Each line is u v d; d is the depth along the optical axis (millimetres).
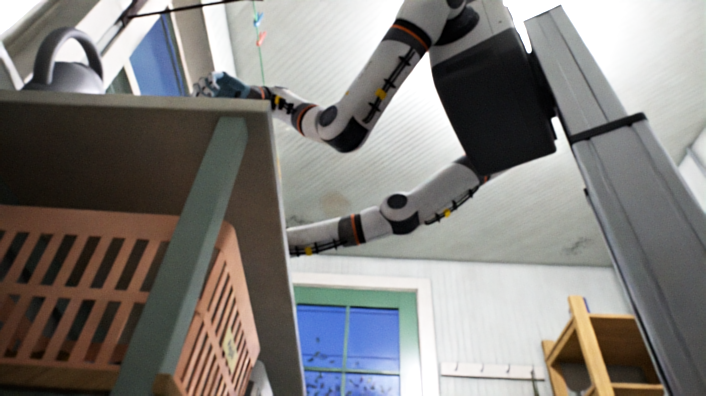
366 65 975
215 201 583
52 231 614
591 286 3092
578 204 2800
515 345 2794
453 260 3212
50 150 767
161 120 715
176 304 482
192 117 708
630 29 2058
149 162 775
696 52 2117
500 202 2816
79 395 425
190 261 519
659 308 539
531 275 3146
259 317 1090
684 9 1989
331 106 981
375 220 1144
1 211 629
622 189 661
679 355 500
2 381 423
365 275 3125
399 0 2018
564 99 851
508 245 3081
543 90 941
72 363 509
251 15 2093
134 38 1264
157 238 613
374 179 2733
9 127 737
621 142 713
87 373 430
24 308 547
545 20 1039
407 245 3124
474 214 2896
